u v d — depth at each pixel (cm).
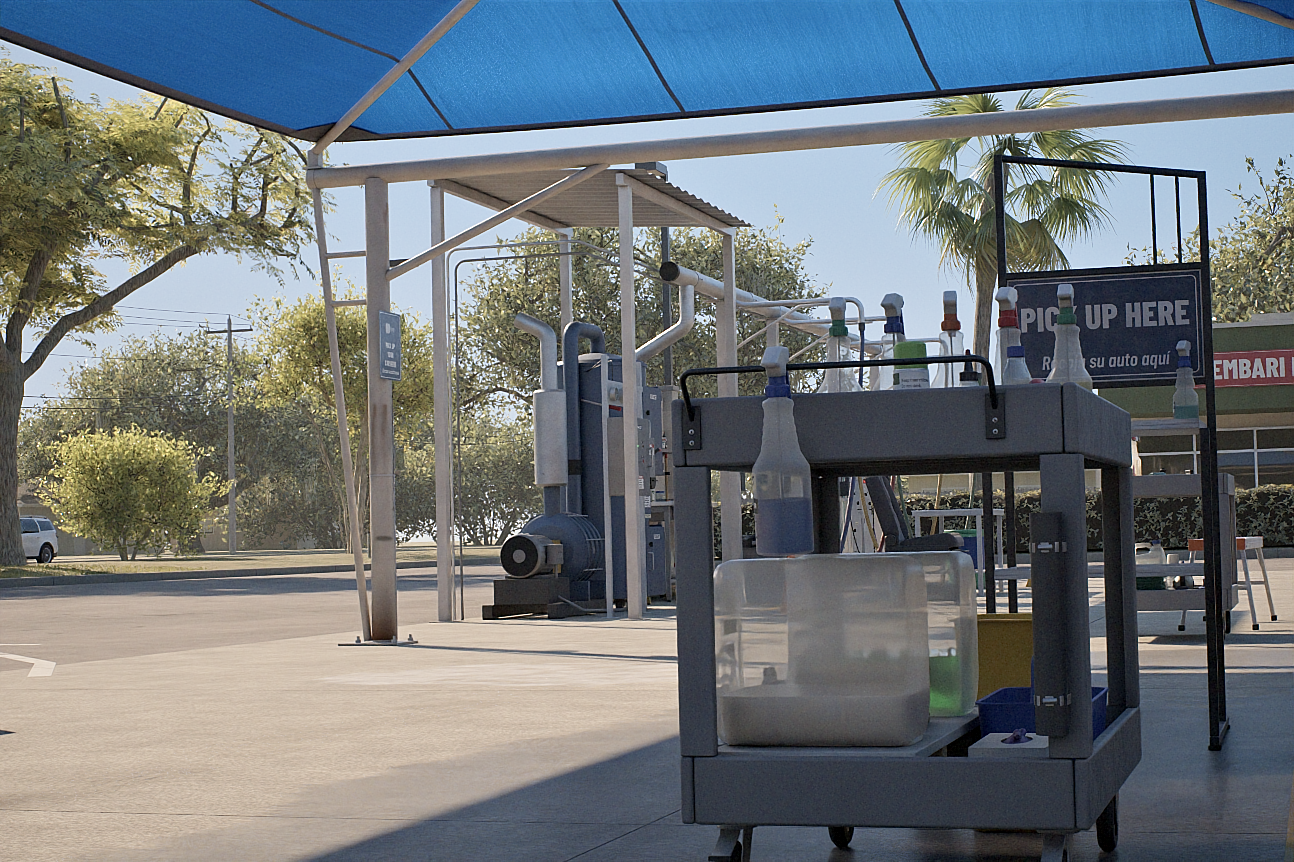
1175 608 1056.2
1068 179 3635.8
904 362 309.6
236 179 4246.3
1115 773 343.3
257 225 4337.5
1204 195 600.9
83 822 462.2
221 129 4520.6
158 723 718.9
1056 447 308.6
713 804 322.0
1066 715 303.3
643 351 1780.5
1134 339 606.1
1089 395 325.3
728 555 1867.0
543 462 1639.5
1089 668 310.8
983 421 312.0
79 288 4371.6
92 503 4827.1
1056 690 302.6
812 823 317.3
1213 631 554.0
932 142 3553.2
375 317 1243.2
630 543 1514.4
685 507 325.3
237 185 4162.0
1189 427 558.0
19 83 3667.5
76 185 3857.4
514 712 733.3
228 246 4103.0
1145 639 1089.5
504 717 713.7
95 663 1101.5
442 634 1354.6
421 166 1239.0
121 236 4518.6
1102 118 1121.5
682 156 1193.7
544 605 1687.6
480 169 1228.7
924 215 3622.9
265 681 928.5
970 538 1939.1
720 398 324.5
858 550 2328.8
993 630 414.3
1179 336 602.3
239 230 4109.0
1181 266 602.3
